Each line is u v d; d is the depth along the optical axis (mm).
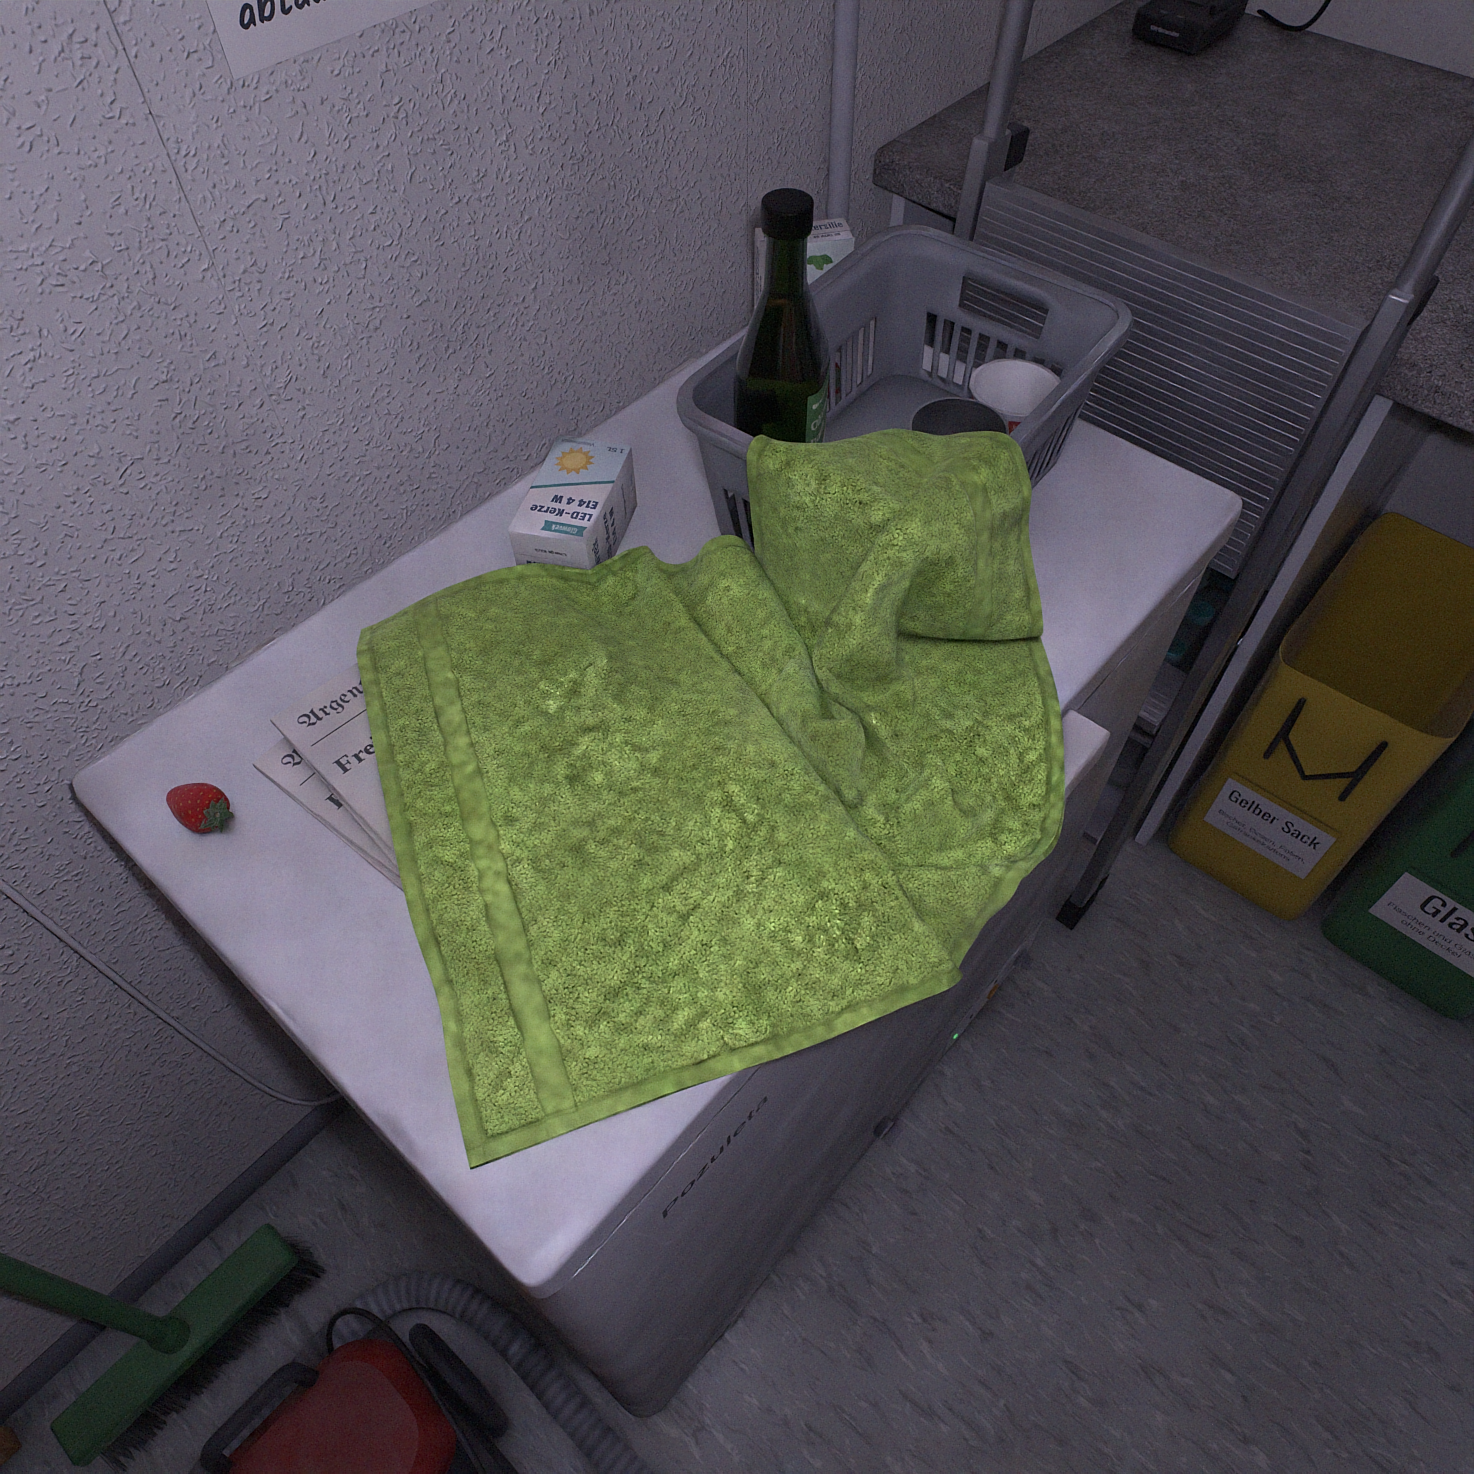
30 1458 1231
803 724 725
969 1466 1219
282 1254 1258
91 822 895
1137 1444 1230
